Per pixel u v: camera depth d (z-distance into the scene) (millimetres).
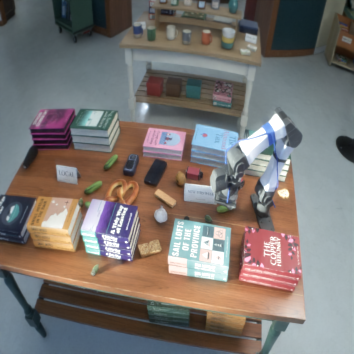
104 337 1804
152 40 2238
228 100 2713
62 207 1119
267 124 1063
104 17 3688
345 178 2917
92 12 3615
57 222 1082
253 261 1154
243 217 1384
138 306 1721
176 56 2329
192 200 1381
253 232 1221
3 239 1125
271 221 1384
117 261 1179
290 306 1200
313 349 1979
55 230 1071
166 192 1390
